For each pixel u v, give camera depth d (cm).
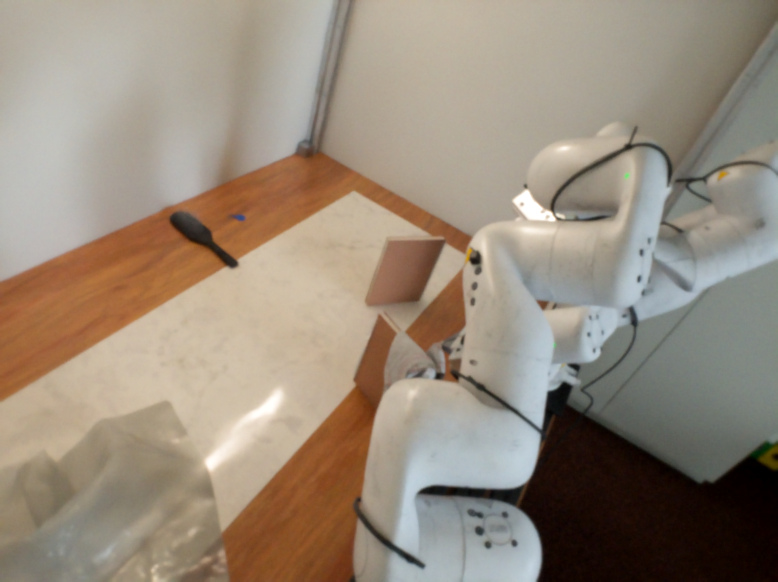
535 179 59.1
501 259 51.6
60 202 98.0
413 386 47.4
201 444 83.9
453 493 90.5
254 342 102.4
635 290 49.0
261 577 72.1
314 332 108.8
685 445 201.0
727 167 71.5
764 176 68.1
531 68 125.4
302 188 148.0
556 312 71.4
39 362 86.1
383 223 146.3
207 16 104.6
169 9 96.1
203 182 131.3
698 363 183.1
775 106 138.6
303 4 127.7
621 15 111.6
